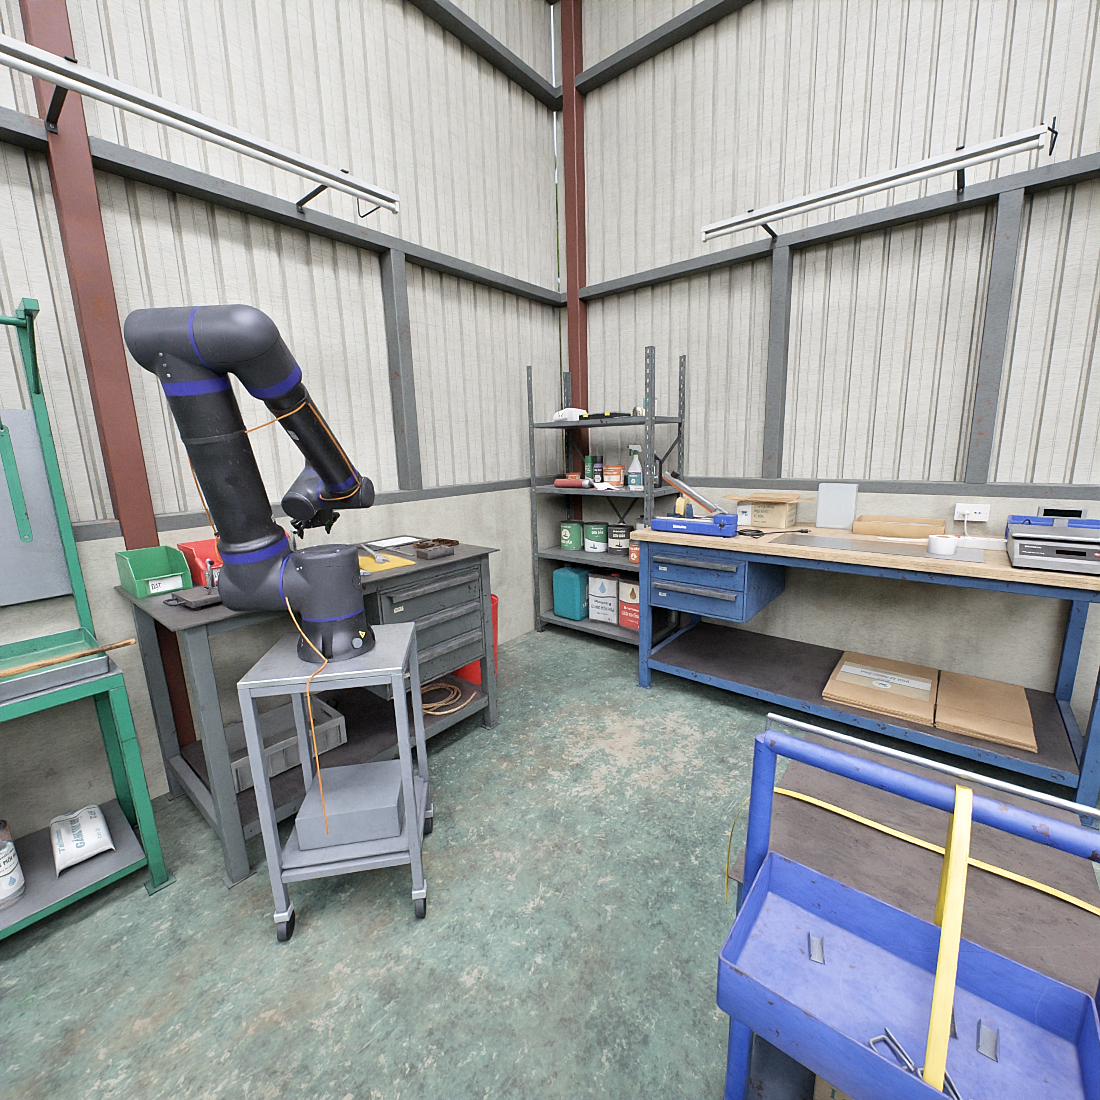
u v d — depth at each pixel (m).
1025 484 2.117
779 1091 0.821
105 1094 1.006
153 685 1.814
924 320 2.312
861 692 2.154
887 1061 0.377
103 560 1.720
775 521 2.525
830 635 2.711
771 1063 0.859
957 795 0.458
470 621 2.163
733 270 2.821
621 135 3.078
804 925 0.546
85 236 1.600
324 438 1.306
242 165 2.002
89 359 1.642
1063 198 1.970
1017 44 1.974
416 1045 1.087
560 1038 1.093
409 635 1.465
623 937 1.319
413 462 2.658
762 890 0.565
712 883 1.474
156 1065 1.056
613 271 3.271
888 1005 0.465
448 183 2.765
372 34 2.349
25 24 1.477
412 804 1.325
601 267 3.323
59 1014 1.156
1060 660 2.108
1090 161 1.843
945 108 2.142
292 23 2.084
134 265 1.777
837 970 0.498
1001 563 1.719
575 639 3.374
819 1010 0.463
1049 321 2.067
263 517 1.239
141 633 1.772
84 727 1.723
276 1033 1.114
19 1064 1.058
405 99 2.515
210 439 1.105
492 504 3.138
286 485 2.264
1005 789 0.443
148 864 1.488
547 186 3.371
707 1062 1.042
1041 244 2.031
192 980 1.232
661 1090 0.998
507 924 1.364
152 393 1.856
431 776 1.998
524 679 2.814
